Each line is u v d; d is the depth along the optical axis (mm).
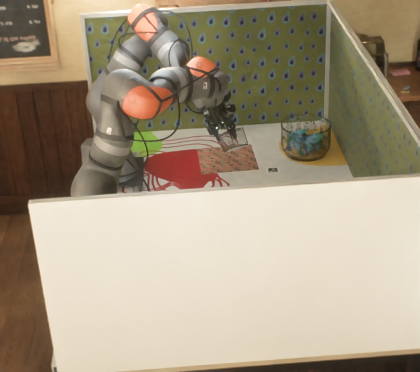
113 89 2810
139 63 3683
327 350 2787
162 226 2508
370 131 3473
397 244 2597
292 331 2738
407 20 5006
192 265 2584
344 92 3965
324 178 3897
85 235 2505
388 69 5083
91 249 2531
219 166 4044
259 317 2700
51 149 5300
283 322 2717
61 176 5398
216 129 3442
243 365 2803
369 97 3450
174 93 2791
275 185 2475
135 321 2675
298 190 2478
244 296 2655
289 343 2762
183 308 2662
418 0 4949
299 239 2563
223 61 4276
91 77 4271
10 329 4429
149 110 2789
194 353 2755
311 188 2478
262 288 2645
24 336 4372
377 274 2648
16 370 4138
